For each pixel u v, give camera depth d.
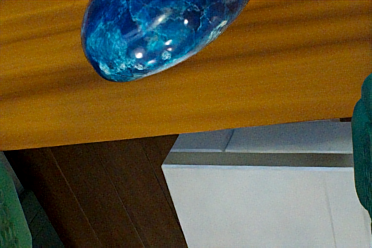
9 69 0.362
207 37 0.223
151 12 0.213
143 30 0.213
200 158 0.452
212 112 0.335
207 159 0.450
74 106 0.362
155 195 1.198
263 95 0.320
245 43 0.307
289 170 0.423
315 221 0.440
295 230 0.450
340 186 0.417
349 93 0.304
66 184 1.257
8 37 0.350
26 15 0.338
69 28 0.334
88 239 1.327
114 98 0.350
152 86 0.338
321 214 0.435
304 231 0.448
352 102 0.306
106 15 0.221
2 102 0.378
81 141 0.375
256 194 0.443
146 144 1.137
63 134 0.377
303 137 0.447
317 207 0.433
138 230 1.264
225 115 0.333
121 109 0.353
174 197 0.469
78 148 1.194
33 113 0.375
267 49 0.305
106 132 0.365
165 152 1.133
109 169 1.198
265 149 0.446
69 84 0.355
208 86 0.327
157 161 1.150
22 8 0.337
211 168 0.443
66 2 0.326
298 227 0.448
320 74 0.303
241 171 0.436
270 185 0.435
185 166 0.450
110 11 0.220
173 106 0.341
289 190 0.432
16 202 0.151
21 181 1.294
